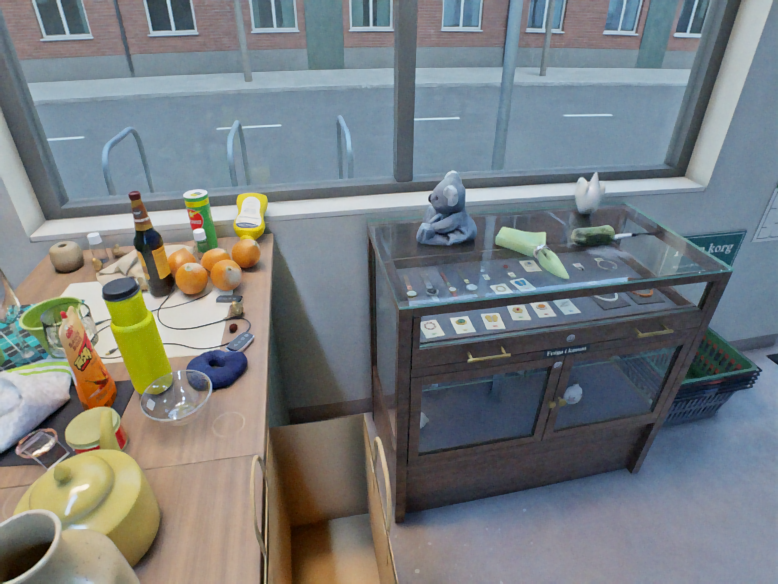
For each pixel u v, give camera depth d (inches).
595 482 68.24
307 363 71.76
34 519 14.62
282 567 26.33
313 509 34.05
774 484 67.26
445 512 64.28
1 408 30.57
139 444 30.31
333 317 68.15
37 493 21.42
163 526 25.47
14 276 55.00
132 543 22.72
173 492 27.34
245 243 48.97
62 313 29.33
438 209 53.13
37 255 54.27
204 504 26.72
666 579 55.97
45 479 22.03
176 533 25.15
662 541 60.21
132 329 30.54
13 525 14.38
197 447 30.24
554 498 66.05
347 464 32.06
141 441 30.53
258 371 36.67
